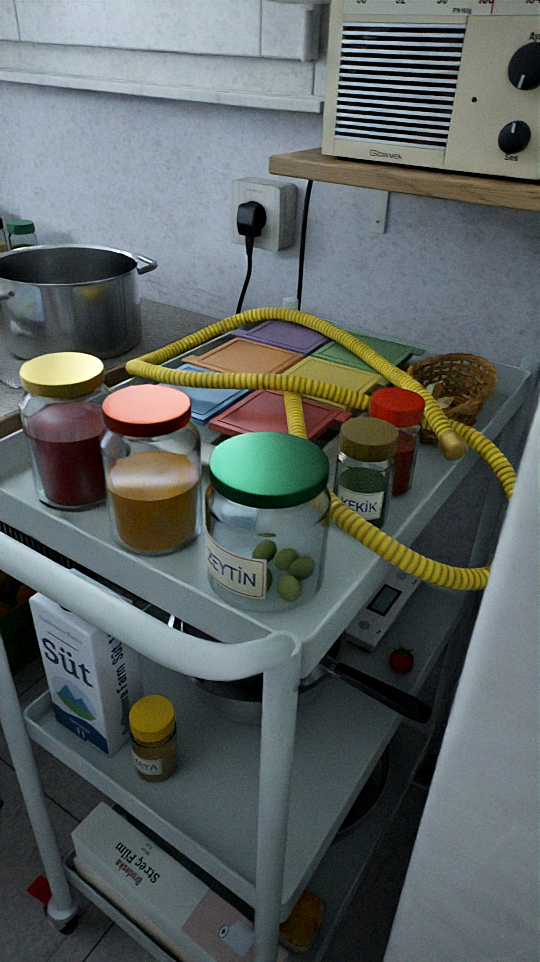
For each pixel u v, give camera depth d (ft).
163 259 3.575
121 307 2.877
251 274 3.297
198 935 2.537
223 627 1.414
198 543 1.729
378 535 1.511
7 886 3.383
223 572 1.472
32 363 1.720
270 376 2.026
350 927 3.280
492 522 2.895
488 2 1.810
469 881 0.976
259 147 2.966
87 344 2.844
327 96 2.161
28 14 3.388
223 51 2.894
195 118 3.082
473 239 2.628
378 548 1.506
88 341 2.839
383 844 3.620
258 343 2.531
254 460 1.437
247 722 2.402
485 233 2.593
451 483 1.918
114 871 2.719
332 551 1.721
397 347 2.549
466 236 2.638
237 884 1.977
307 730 2.507
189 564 1.657
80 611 1.098
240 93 2.749
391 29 1.993
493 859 0.922
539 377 2.727
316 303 3.161
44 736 2.346
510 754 0.813
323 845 2.065
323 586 1.607
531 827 0.850
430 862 1.012
